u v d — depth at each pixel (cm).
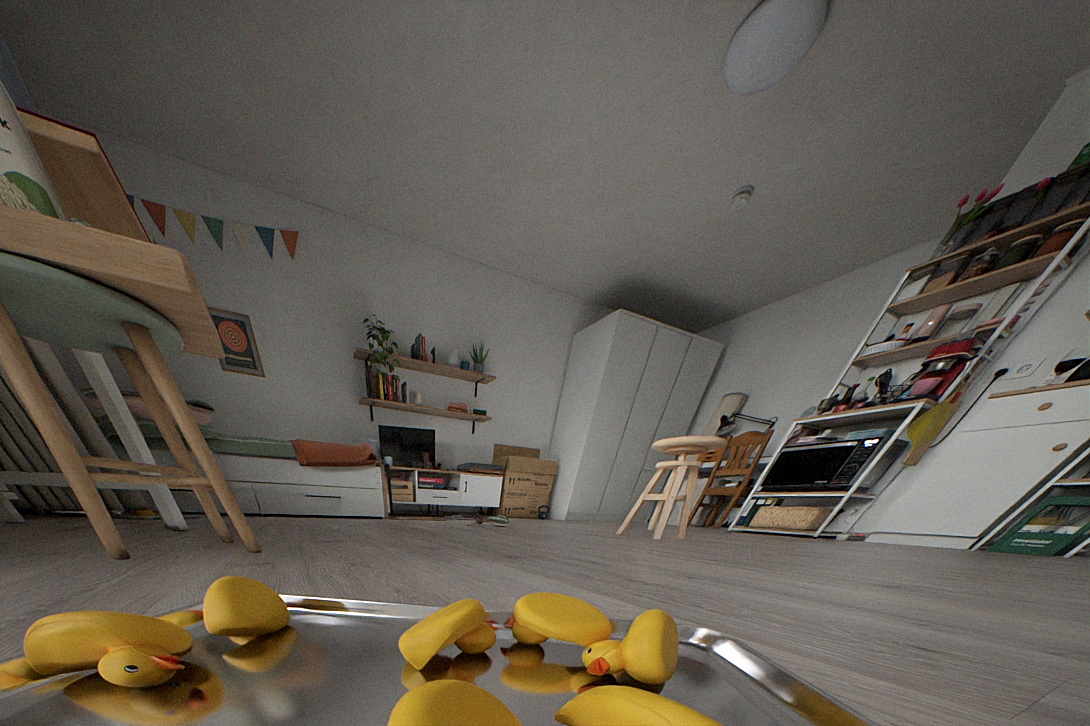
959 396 176.9
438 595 45.0
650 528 170.1
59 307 45.6
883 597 55.0
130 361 59.0
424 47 140.8
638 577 63.4
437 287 264.5
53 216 38.8
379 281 251.0
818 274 261.3
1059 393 143.6
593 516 404.1
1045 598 59.6
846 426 218.5
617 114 161.6
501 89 153.8
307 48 142.6
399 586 49.0
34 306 45.6
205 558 64.5
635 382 316.3
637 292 291.6
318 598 35.2
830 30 131.1
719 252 243.6
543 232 232.4
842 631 37.2
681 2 125.5
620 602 45.3
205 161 192.7
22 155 36.0
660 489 413.3
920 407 172.7
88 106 167.5
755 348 316.3
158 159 189.5
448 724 11.2
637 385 318.9
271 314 242.1
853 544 180.8
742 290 283.4
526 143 176.2
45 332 53.1
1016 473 156.4
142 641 19.8
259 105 164.0
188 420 57.0
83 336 53.9
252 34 139.0
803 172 185.1
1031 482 153.8
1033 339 162.0
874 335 255.3
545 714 19.8
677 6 126.5
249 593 28.2
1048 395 145.6
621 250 245.5
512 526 218.2
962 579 77.0
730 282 274.3
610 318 282.2
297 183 203.8
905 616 44.2
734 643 27.8
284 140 179.6
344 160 188.9
